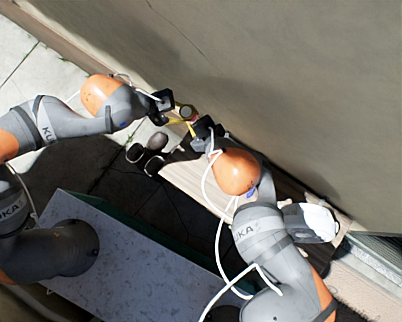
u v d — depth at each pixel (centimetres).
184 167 156.3
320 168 124.2
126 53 149.6
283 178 155.2
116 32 133.3
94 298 148.4
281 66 80.6
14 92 247.4
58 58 251.8
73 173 236.8
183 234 229.2
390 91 64.5
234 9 72.6
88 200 193.5
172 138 240.9
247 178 94.7
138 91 110.8
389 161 88.1
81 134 101.1
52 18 177.1
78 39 181.8
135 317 147.0
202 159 156.9
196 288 148.9
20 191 104.9
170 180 155.3
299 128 105.0
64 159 238.6
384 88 64.8
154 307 147.6
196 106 153.8
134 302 148.1
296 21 63.8
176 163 156.6
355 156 97.8
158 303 147.9
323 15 58.3
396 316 218.6
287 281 84.1
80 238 140.8
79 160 238.4
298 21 63.5
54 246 113.1
